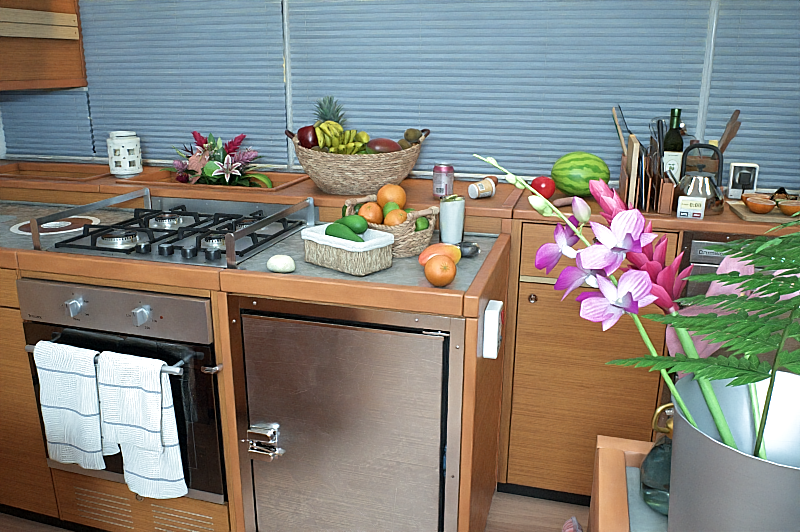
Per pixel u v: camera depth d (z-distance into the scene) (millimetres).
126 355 1672
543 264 537
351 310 1528
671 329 624
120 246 1856
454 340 1477
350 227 1692
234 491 1781
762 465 457
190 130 2736
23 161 3010
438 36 2364
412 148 2176
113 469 1863
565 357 2046
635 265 590
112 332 1731
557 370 2065
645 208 1942
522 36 2286
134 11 2667
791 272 312
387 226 1744
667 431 718
